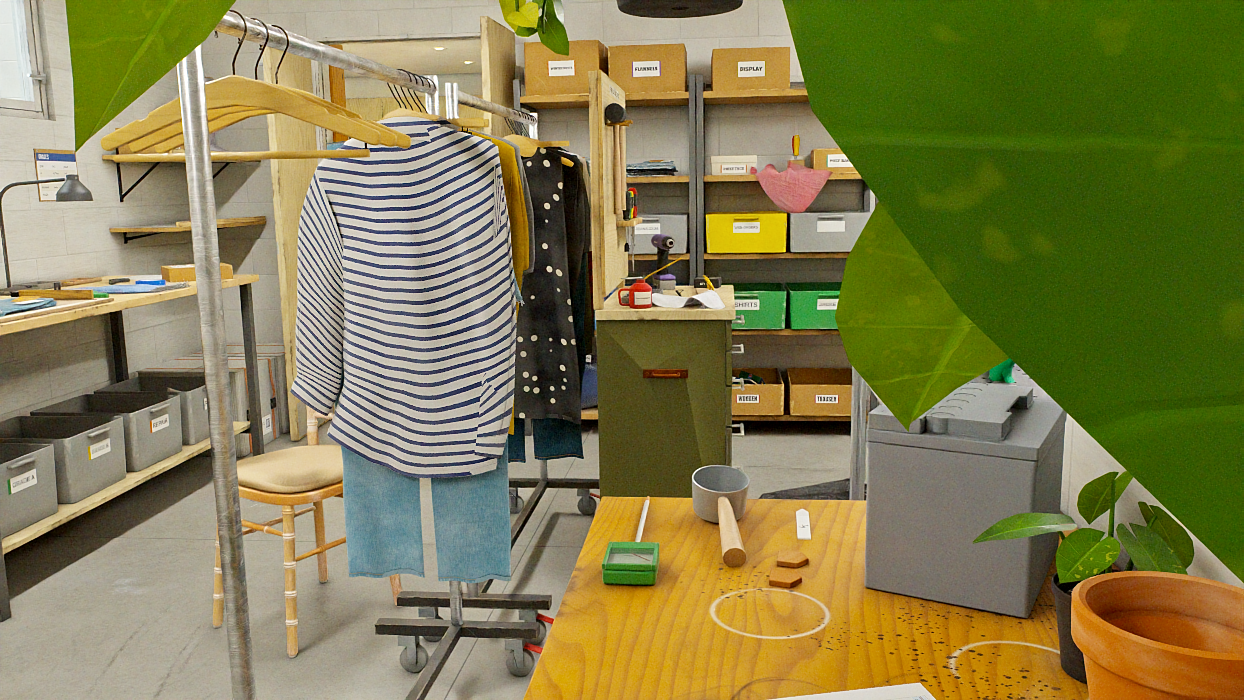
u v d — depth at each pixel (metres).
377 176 2.196
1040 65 0.064
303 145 5.199
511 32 5.103
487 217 2.185
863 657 0.802
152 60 0.139
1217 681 0.554
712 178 4.843
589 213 3.397
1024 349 0.053
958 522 0.882
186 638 2.882
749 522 1.125
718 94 4.775
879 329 0.214
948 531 0.887
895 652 0.810
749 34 5.145
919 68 0.065
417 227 2.213
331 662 2.720
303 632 2.907
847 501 1.193
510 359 2.238
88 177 4.547
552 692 0.755
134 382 4.584
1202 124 0.060
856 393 2.823
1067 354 0.053
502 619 2.971
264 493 2.747
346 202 2.213
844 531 1.091
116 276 4.625
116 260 4.756
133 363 4.893
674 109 5.246
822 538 1.071
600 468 3.149
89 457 3.575
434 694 2.538
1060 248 0.056
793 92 4.738
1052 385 0.052
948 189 0.059
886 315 0.210
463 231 2.191
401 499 2.371
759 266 5.336
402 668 2.679
